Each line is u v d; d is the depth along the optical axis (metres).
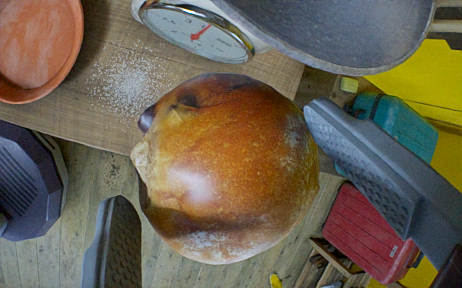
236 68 0.313
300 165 0.105
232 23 0.177
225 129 0.094
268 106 0.104
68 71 0.213
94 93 0.252
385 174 0.067
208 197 0.093
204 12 0.166
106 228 0.089
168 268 1.343
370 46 0.118
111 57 0.251
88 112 0.254
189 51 0.270
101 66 0.248
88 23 0.230
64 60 0.224
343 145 0.088
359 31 0.126
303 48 0.092
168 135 0.094
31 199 0.746
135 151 0.099
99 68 0.248
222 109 0.097
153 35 0.263
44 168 0.772
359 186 0.088
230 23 0.176
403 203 0.060
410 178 0.061
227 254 0.108
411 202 0.057
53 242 1.034
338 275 1.589
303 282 1.737
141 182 0.116
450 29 0.314
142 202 0.111
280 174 0.099
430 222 0.055
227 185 0.092
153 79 0.276
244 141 0.094
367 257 1.342
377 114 0.837
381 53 0.115
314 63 0.090
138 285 0.085
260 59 0.323
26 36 0.197
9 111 0.211
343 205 1.629
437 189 0.055
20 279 0.969
